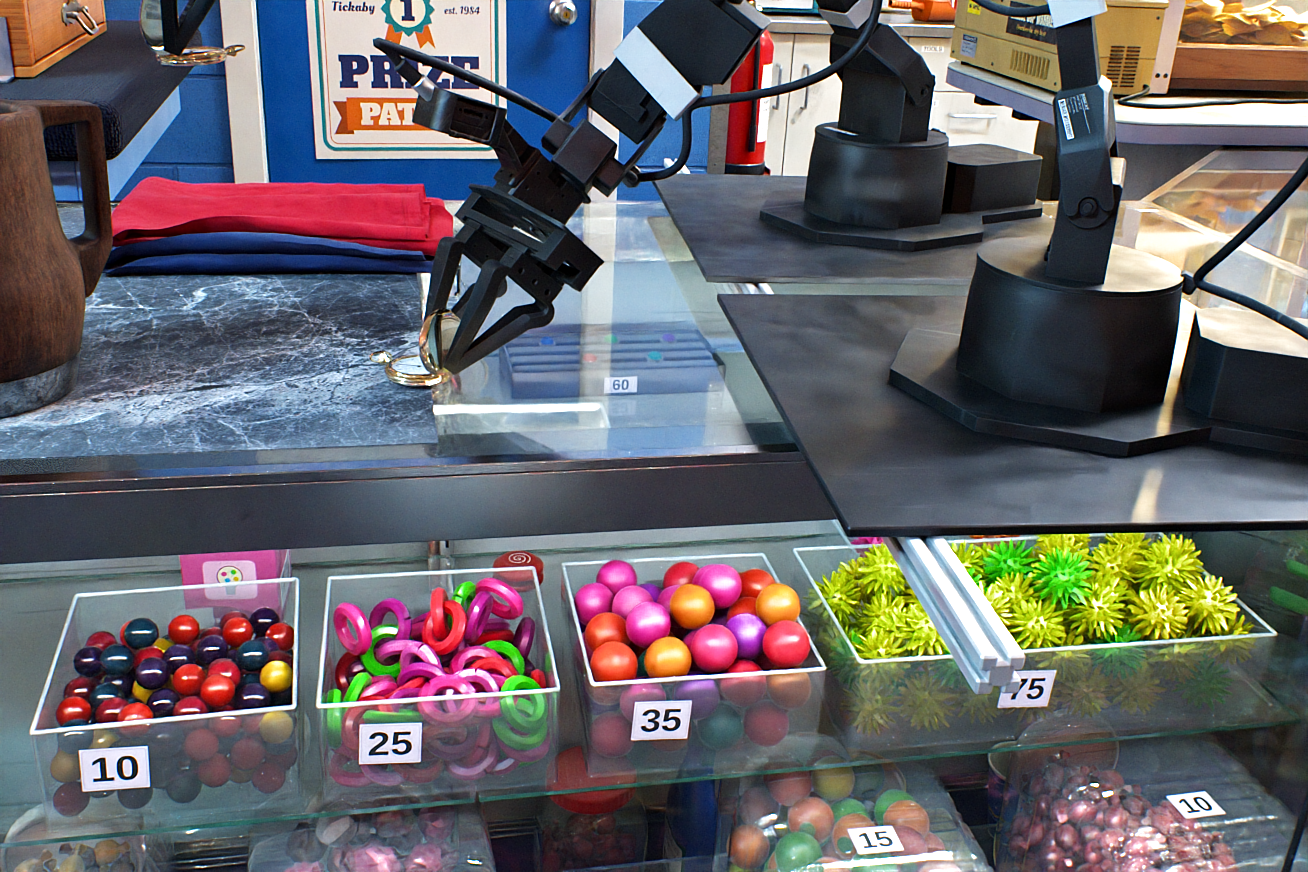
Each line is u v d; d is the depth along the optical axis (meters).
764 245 1.101
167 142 2.949
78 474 0.691
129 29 1.772
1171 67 1.997
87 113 0.781
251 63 2.902
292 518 0.719
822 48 3.987
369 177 3.077
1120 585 1.184
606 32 3.034
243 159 2.982
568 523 0.757
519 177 0.814
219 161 2.989
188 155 2.970
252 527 0.717
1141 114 1.842
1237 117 1.861
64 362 0.774
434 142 3.073
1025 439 0.733
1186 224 1.368
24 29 1.332
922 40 4.042
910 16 4.257
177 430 0.750
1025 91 2.004
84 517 0.694
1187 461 0.716
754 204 1.241
